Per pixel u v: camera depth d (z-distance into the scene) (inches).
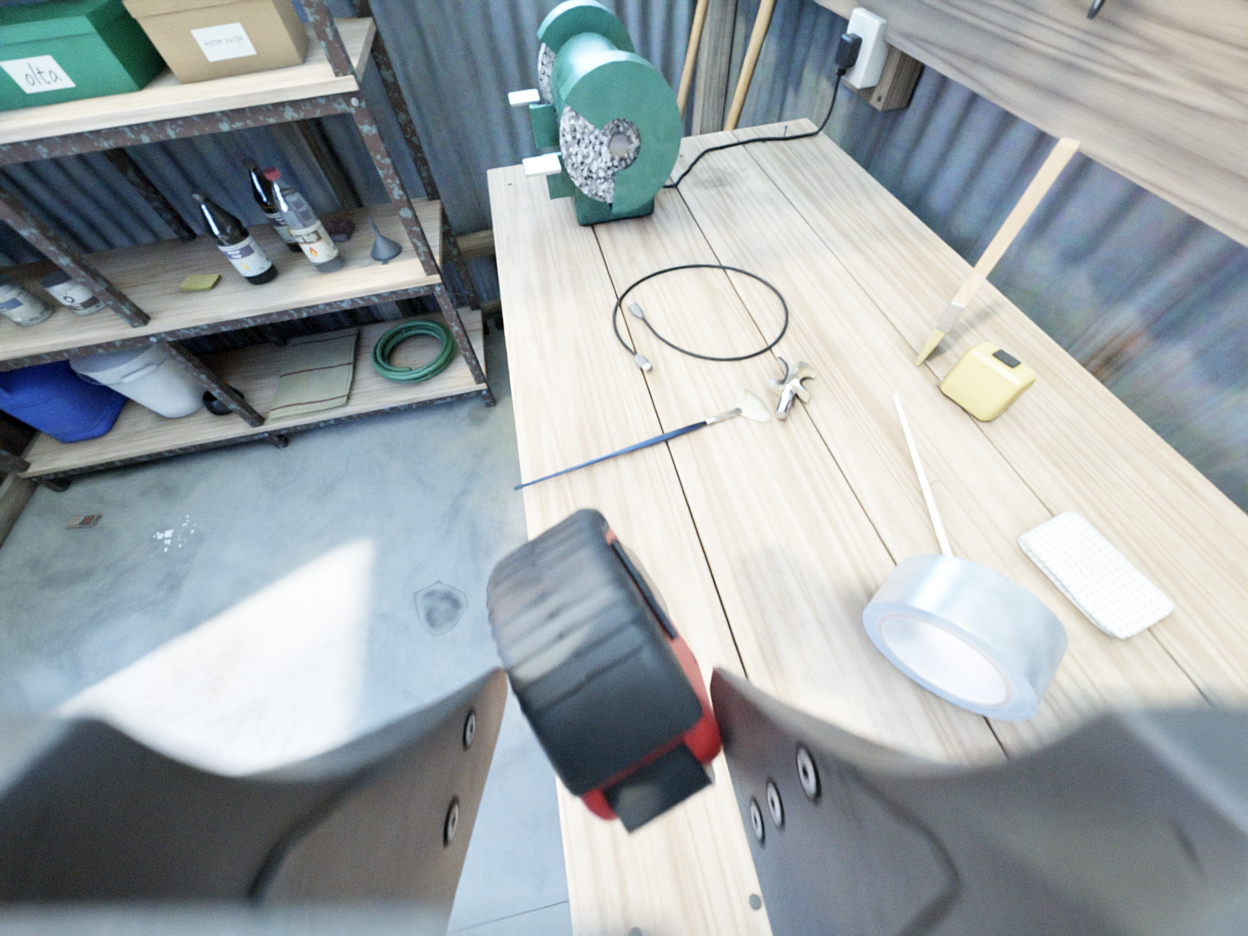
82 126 33.74
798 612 15.27
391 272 49.60
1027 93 21.21
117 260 54.44
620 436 19.72
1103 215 22.39
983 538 16.25
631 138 23.28
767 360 21.70
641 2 50.57
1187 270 19.49
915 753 2.66
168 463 65.16
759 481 18.11
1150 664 13.79
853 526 16.83
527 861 38.76
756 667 14.42
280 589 53.61
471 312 71.85
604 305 24.64
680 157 33.38
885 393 20.14
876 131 34.79
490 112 56.34
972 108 26.99
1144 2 16.81
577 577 4.89
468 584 52.55
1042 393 19.64
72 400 58.37
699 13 45.43
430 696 46.29
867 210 28.15
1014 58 21.45
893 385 20.36
